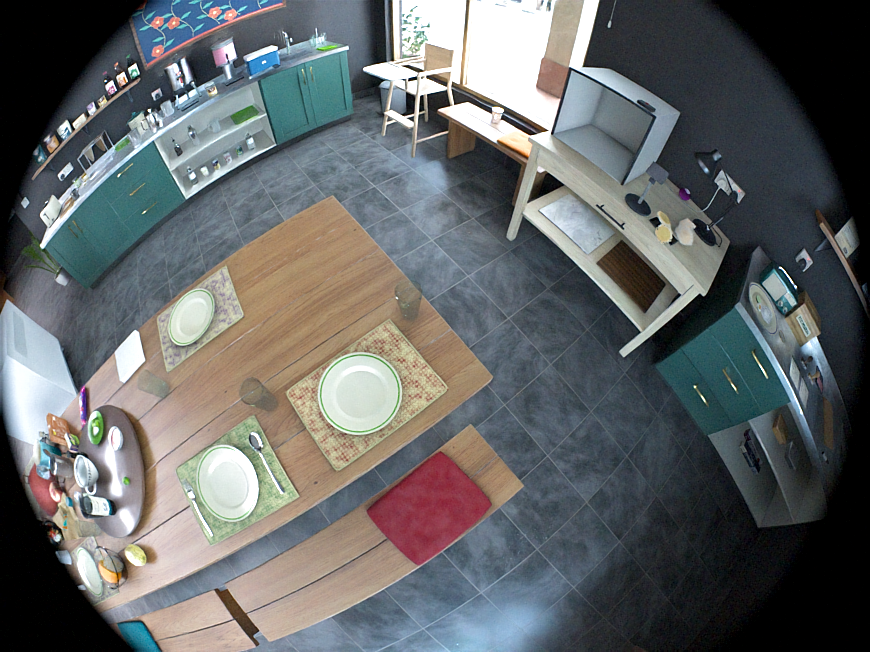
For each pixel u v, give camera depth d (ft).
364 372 2.840
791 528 2.448
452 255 6.511
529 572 3.993
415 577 3.975
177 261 6.452
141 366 2.748
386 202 7.158
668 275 3.860
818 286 2.302
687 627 2.863
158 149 5.225
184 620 2.085
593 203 4.381
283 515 2.265
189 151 6.317
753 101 1.933
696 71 2.480
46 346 3.908
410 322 3.081
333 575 2.825
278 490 2.348
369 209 7.052
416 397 2.763
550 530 4.309
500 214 7.086
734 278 3.895
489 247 6.636
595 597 3.660
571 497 4.543
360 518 3.165
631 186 4.117
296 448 2.536
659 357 5.650
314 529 4.241
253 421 2.597
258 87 6.051
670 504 4.326
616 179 4.131
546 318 5.952
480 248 6.615
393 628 3.516
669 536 4.031
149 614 1.921
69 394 3.987
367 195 7.266
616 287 5.306
